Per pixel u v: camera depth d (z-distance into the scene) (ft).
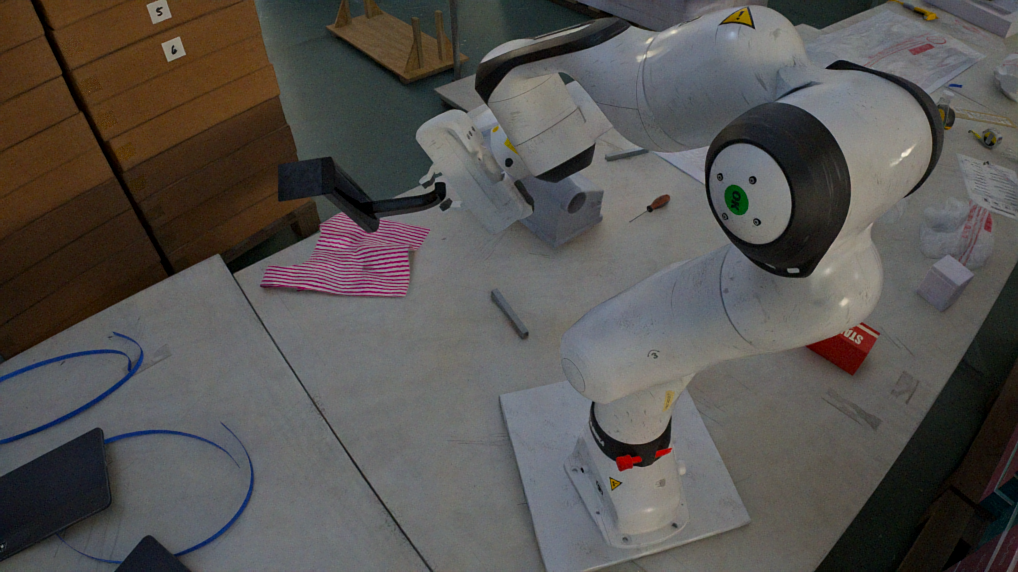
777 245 1.187
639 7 12.086
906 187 1.265
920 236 4.372
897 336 3.699
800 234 1.144
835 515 2.851
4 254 4.802
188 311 3.789
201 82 5.692
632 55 1.633
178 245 6.390
